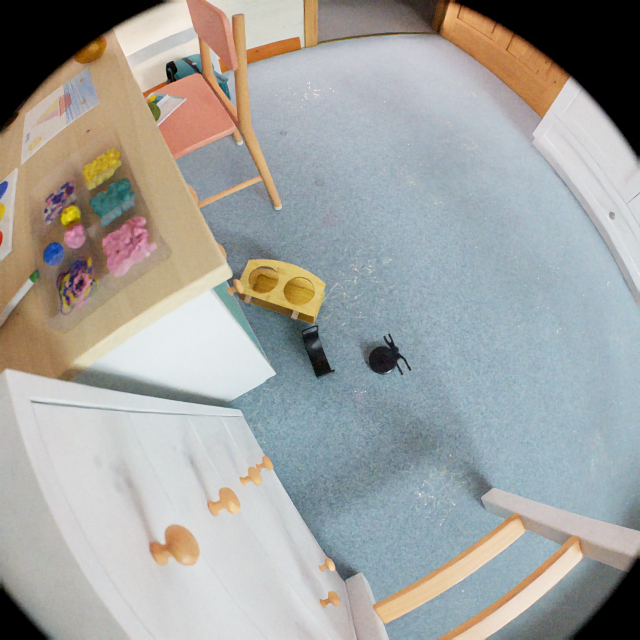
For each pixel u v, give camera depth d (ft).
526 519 2.048
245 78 1.673
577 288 3.260
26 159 0.978
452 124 3.670
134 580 0.541
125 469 0.791
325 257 3.302
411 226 3.363
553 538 1.696
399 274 3.270
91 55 1.056
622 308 3.223
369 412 3.055
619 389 3.042
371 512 2.902
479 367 3.112
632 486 2.806
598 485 2.850
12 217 0.904
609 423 2.975
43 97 1.098
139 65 3.010
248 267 3.007
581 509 2.812
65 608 0.398
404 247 3.320
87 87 1.057
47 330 0.831
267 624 0.930
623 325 3.183
